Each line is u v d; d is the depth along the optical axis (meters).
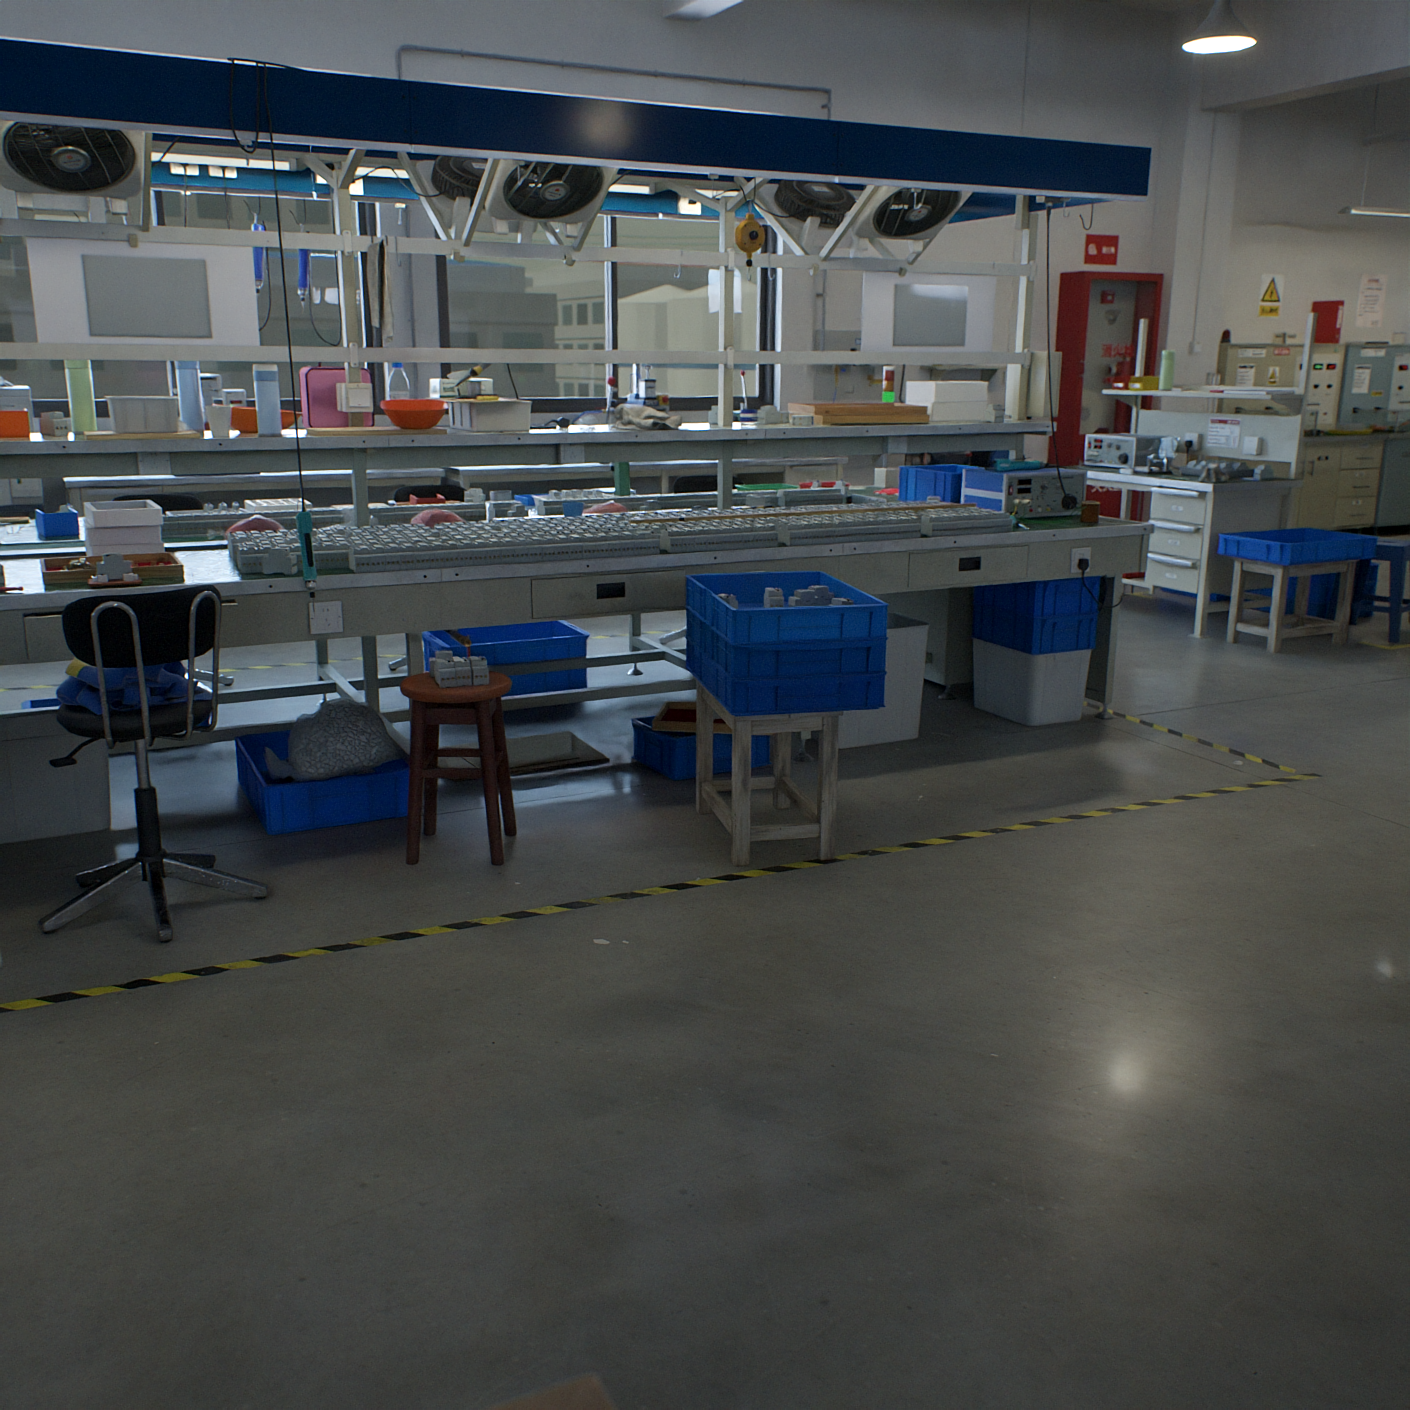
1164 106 9.577
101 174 3.668
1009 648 5.132
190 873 3.416
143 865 3.376
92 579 3.525
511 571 3.935
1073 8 9.092
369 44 7.246
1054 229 9.414
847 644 3.539
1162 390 7.341
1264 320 10.440
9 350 3.883
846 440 5.163
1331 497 10.221
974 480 5.183
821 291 8.732
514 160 3.788
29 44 3.237
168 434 3.966
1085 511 5.010
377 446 4.212
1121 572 4.987
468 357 4.453
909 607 5.675
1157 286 9.593
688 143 3.992
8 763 3.794
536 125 3.789
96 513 3.801
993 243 9.222
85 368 4.082
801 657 3.545
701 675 3.897
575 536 4.050
